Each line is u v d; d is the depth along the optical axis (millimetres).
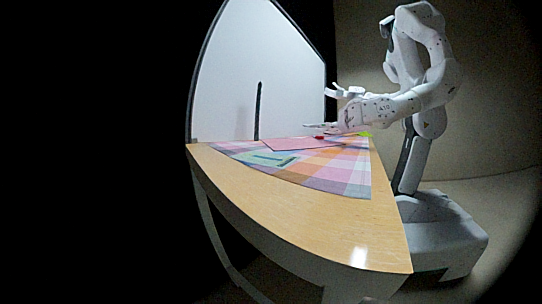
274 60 583
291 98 740
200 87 271
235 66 382
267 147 317
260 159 191
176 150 219
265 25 491
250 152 234
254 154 222
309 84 966
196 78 244
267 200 81
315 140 533
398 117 304
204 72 276
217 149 224
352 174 142
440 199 374
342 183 117
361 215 65
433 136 325
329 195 95
